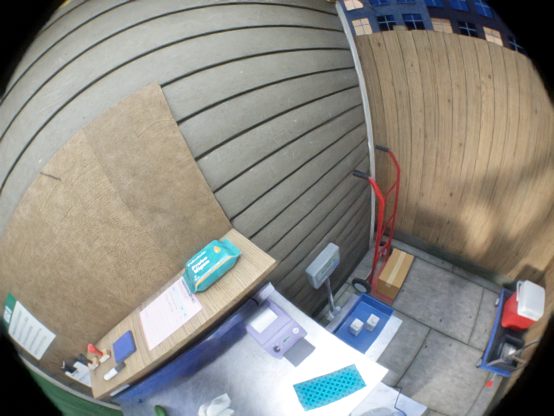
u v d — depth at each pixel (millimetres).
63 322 227
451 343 723
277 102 601
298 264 987
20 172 119
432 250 1383
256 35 450
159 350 309
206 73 418
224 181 573
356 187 1164
